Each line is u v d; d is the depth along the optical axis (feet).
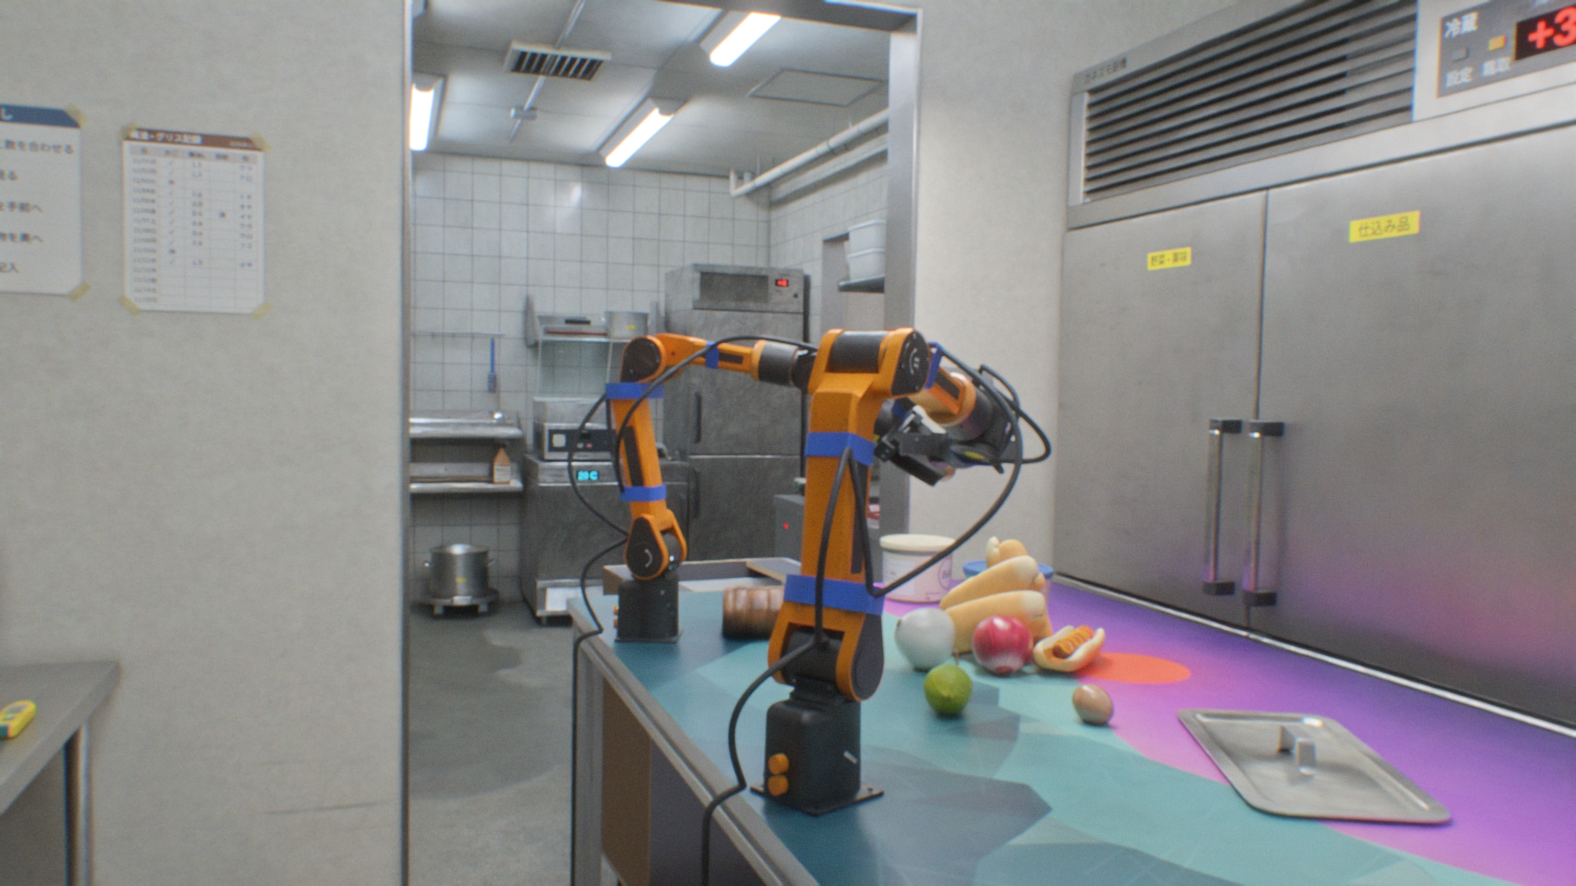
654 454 5.481
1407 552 5.246
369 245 6.541
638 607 5.387
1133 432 7.186
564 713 14.261
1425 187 5.159
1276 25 6.132
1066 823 3.239
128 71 6.089
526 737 13.279
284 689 6.526
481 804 11.172
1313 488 5.782
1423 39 5.217
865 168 17.937
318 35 6.389
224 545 6.378
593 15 12.489
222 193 6.268
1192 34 6.723
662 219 21.734
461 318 20.605
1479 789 3.592
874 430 5.111
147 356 6.196
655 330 21.799
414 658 16.867
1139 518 7.126
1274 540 6.037
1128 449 7.234
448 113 17.305
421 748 12.809
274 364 6.410
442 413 20.577
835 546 3.366
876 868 2.911
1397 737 4.120
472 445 20.798
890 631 5.712
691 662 4.998
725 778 3.558
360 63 6.470
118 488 6.186
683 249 21.905
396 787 6.764
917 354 3.502
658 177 21.662
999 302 7.934
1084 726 4.174
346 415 6.552
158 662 6.300
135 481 6.212
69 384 6.081
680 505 19.671
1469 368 4.947
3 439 5.994
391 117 6.541
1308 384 5.815
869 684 3.360
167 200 6.181
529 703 14.666
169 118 6.166
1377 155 5.459
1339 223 5.627
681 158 20.427
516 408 21.023
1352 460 5.548
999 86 7.837
